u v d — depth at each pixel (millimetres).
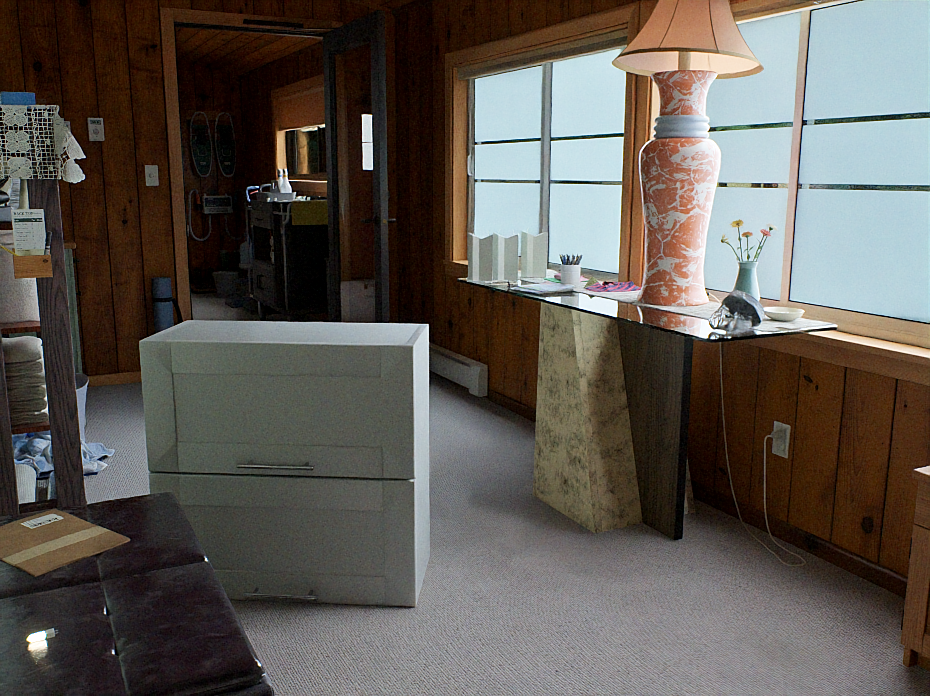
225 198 9293
